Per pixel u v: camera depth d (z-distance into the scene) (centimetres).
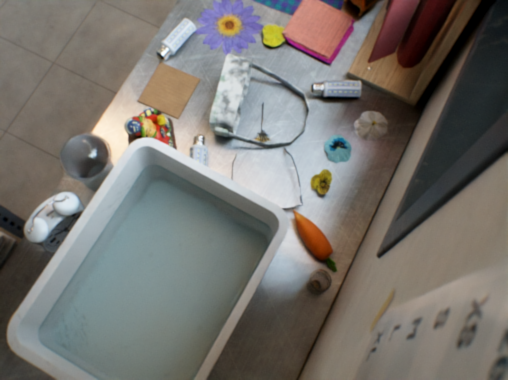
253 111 122.6
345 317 82.3
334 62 126.3
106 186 100.6
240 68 116.4
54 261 96.6
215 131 115.7
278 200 116.7
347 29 128.3
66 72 225.6
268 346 108.0
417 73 123.5
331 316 102.9
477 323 28.5
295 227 115.0
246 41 127.6
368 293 71.4
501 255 30.2
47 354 95.6
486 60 82.0
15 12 233.7
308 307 110.2
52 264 96.4
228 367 106.8
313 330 108.9
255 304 110.4
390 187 112.2
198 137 117.3
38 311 97.7
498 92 80.5
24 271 112.0
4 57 227.5
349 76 124.8
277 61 126.3
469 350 27.7
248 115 122.3
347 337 70.8
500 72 81.4
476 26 100.4
